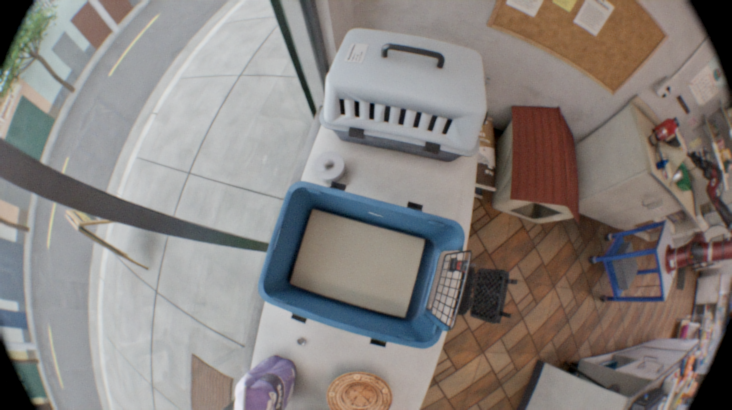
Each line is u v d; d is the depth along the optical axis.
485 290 1.130
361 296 0.627
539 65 0.857
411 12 0.868
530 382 1.039
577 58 0.669
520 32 0.731
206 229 0.509
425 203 0.721
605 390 0.424
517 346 1.153
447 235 0.611
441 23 0.879
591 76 0.696
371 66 0.525
